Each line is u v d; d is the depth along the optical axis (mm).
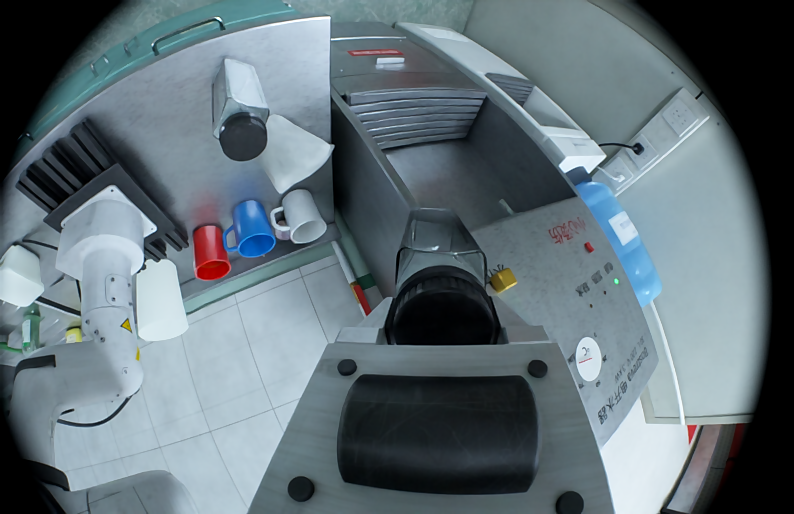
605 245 372
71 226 182
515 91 612
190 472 461
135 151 218
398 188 331
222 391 548
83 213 190
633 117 418
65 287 288
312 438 57
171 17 314
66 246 173
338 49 485
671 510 454
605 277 345
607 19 270
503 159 548
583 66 463
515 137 479
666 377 566
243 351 588
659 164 414
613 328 316
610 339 308
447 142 611
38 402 86
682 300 473
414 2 596
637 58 283
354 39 525
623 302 337
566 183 417
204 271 463
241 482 481
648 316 625
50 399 105
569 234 359
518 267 318
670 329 537
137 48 207
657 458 615
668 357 539
